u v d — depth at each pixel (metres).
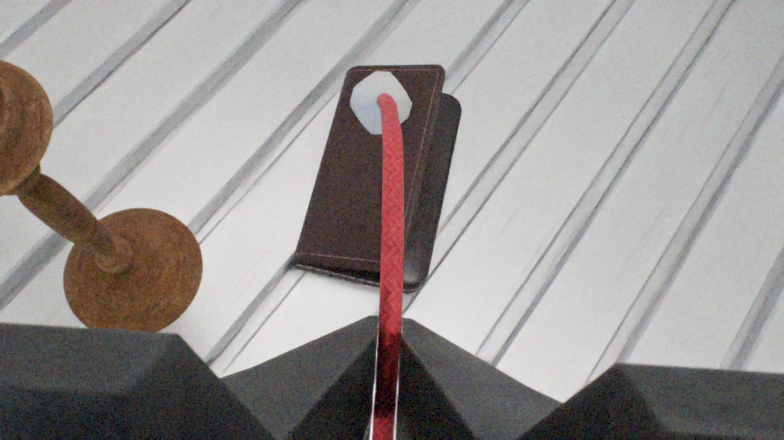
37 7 0.319
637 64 0.332
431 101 0.277
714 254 0.300
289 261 0.285
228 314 0.274
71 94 0.307
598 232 0.299
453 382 0.067
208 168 0.296
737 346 0.298
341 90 0.301
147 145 0.304
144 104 0.305
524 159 0.309
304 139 0.304
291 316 0.276
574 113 0.320
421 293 0.283
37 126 0.151
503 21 0.350
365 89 0.149
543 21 0.337
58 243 0.291
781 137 0.324
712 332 0.287
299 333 0.274
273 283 0.284
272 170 0.298
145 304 0.264
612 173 0.324
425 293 0.283
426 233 0.280
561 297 0.287
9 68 0.156
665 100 0.340
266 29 0.332
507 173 0.306
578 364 0.278
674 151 0.317
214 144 0.300
